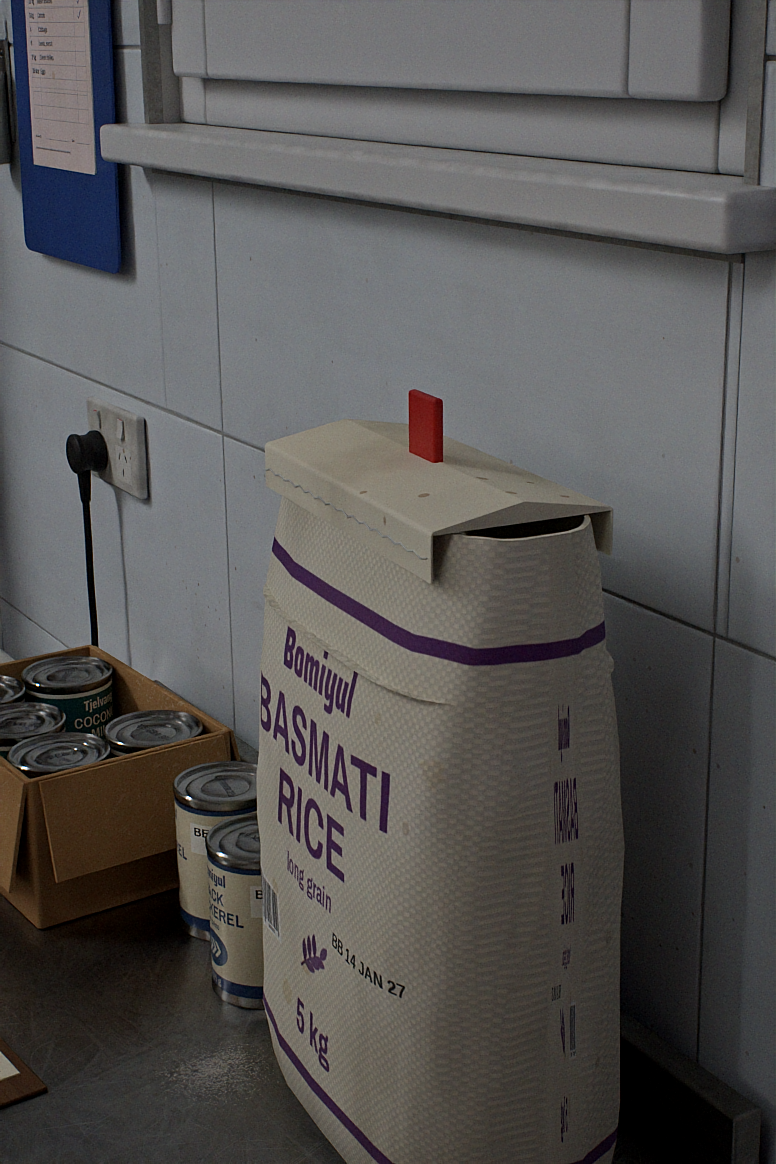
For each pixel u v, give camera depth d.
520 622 0.848
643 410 0.996
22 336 1.835
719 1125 0.992
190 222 1.453
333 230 1.257
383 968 0.917
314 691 0.956
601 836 0.903
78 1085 1.124
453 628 0.854
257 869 1.176
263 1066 1.141
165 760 1.335
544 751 0.868
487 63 1.073
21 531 1.940
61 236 1.659
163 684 1.629
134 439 1.599
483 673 0.850
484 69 1.076
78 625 1.836
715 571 0.968
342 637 0.929
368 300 1.232
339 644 0.931
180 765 1.342
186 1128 1.079
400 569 0.878
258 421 1.407
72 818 1.295
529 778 0.867
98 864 1.306
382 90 1.219
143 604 1.675
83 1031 1.183
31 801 1.285
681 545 0.987
